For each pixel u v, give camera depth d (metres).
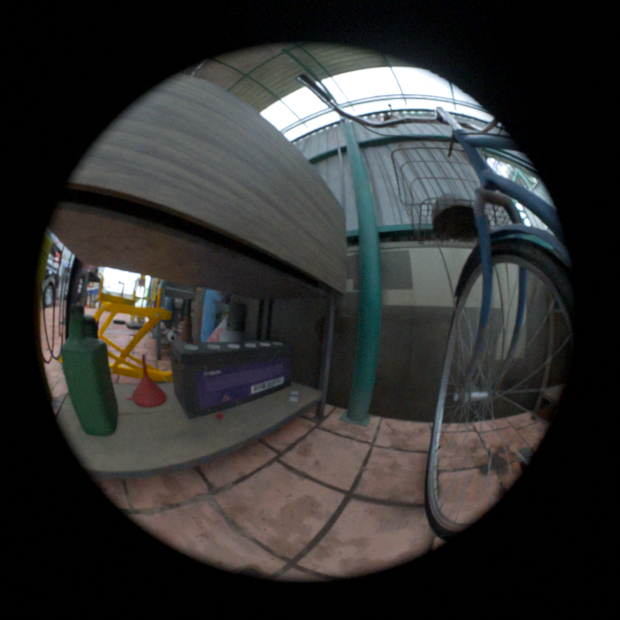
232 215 0.222
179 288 1.220
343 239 0.680
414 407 0.559
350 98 0.800
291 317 1.041
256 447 0.413
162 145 0.069
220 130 0.137
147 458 0.099
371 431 0.531
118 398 0.197
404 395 0.603
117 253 0.171
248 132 0.191
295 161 0.353
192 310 2.299
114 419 0.108
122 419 0.142
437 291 0.573
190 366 0.335
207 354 0.381
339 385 0.805
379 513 0.118
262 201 0.274
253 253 0.393
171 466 0.121
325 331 0.713
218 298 1.036
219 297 1.041
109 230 0.090
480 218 0.110
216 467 0.263
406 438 0.428
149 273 0.363
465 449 0.205
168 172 0.105
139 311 0.547
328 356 0.665
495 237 0.122
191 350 0.365
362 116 0.853
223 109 0.106
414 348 0.616
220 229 0.212
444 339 0.534
